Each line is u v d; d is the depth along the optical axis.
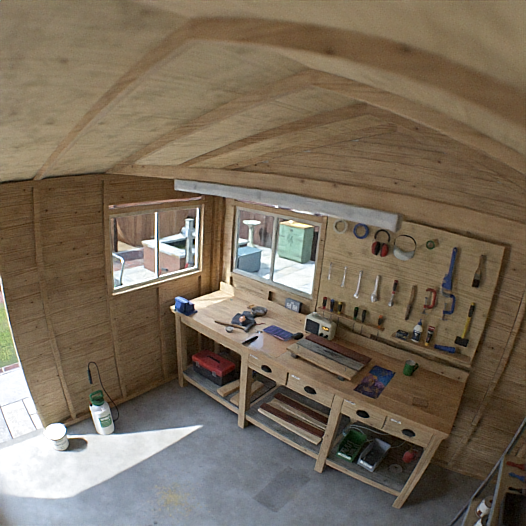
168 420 2.773
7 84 0.684
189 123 1.615
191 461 2.343
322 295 2.750
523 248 1.728
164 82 1.078
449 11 0.232
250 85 1.264
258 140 2.093
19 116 0.931
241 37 0.615
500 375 1.932
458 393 1.959
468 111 0.667
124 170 2.116
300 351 2.385
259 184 1.427
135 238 8.121
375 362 2.370
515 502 0.939
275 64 1.085
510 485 1.060
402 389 2.043
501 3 0.157
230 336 2.618
